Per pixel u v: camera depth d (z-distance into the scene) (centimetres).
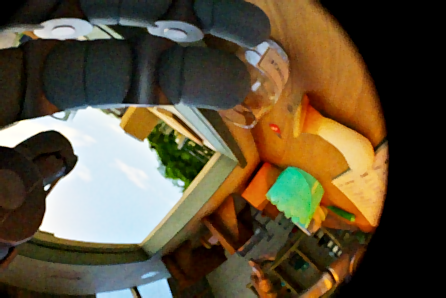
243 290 102.2
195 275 51.8
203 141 50.5
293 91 13.0
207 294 122.4
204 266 61.6
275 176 43.5
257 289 21.8
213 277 135.4
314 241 76.2
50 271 24.5
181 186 2041.4
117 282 53.0
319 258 60.5
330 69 5.2
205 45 17.5
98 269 36.1
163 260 53.0
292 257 85.0
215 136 31.1
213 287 127.2
